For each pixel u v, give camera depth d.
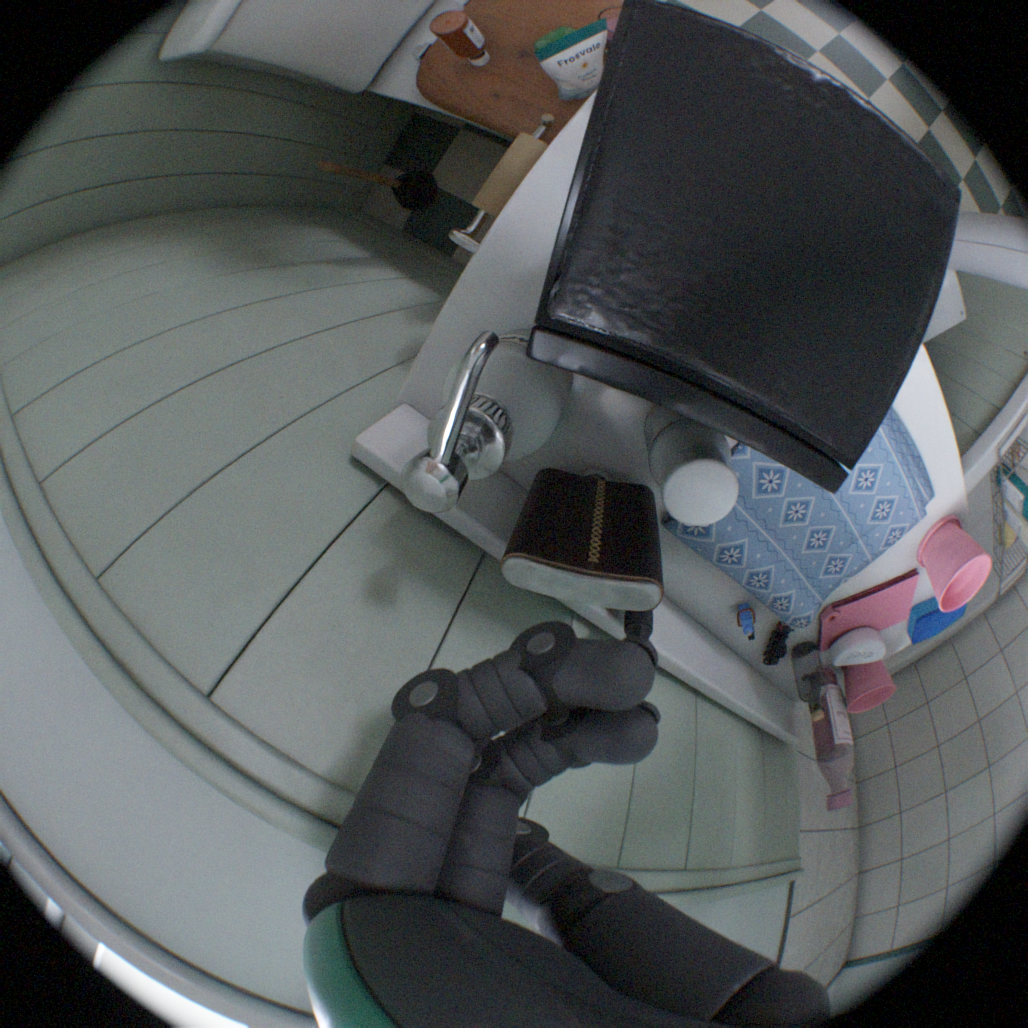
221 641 0.141
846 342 0.068
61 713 0.063
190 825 0.081
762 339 0.080
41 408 0.103
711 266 0.074
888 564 0.228
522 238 0.194
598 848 0.169
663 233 0.073
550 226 0.184
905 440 0.160
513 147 0.230
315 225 0.556
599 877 0.057
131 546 0.130
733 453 0.233
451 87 0.292
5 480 0.065
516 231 0.192
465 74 0.271
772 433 0.097
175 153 0.214
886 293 0.052
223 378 0.230
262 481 0.207
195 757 0.092
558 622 0.099
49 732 0.051
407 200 0.727
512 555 0.199
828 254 0.055
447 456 0.122
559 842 0.163
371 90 0.323
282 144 0.398
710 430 0.176
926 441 0.154
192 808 0.088
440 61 0.254
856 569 0.236
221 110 0.209
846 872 0.242
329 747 0.142
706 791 0.243
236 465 0.200
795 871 0.196
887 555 0.224
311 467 0.237
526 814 0.169
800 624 0.275
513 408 0.172
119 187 0.168
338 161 0.572
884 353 0.063
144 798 0.073
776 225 0.058
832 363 0.074
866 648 0.258
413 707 0.085
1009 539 0.231
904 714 0.475
